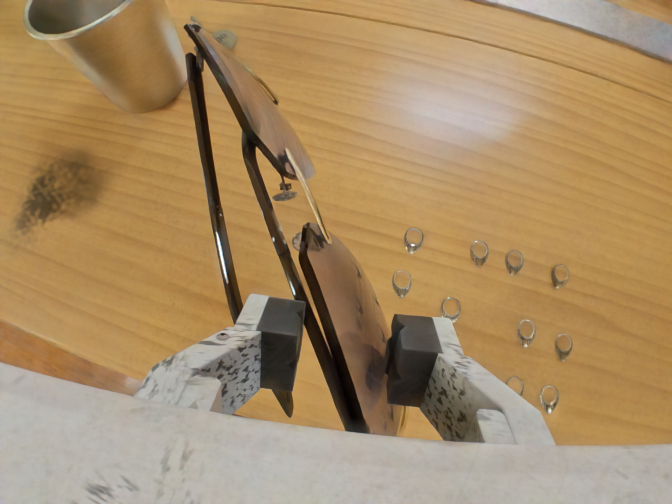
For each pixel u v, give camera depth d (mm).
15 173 228
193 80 117
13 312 201
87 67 182
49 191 221
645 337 184
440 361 81
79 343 195
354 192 213
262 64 240
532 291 194
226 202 214
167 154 225
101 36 162
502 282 196
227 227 210
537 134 220
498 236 203
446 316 191
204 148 115
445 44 240
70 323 198
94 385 1082
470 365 78
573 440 173
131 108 226
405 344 84
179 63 222
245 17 253
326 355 99
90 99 240
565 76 232
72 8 190
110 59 179
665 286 191
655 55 234
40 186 223
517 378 182
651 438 170
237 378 80
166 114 233
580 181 210
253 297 94
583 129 220
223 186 217
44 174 226
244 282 201
